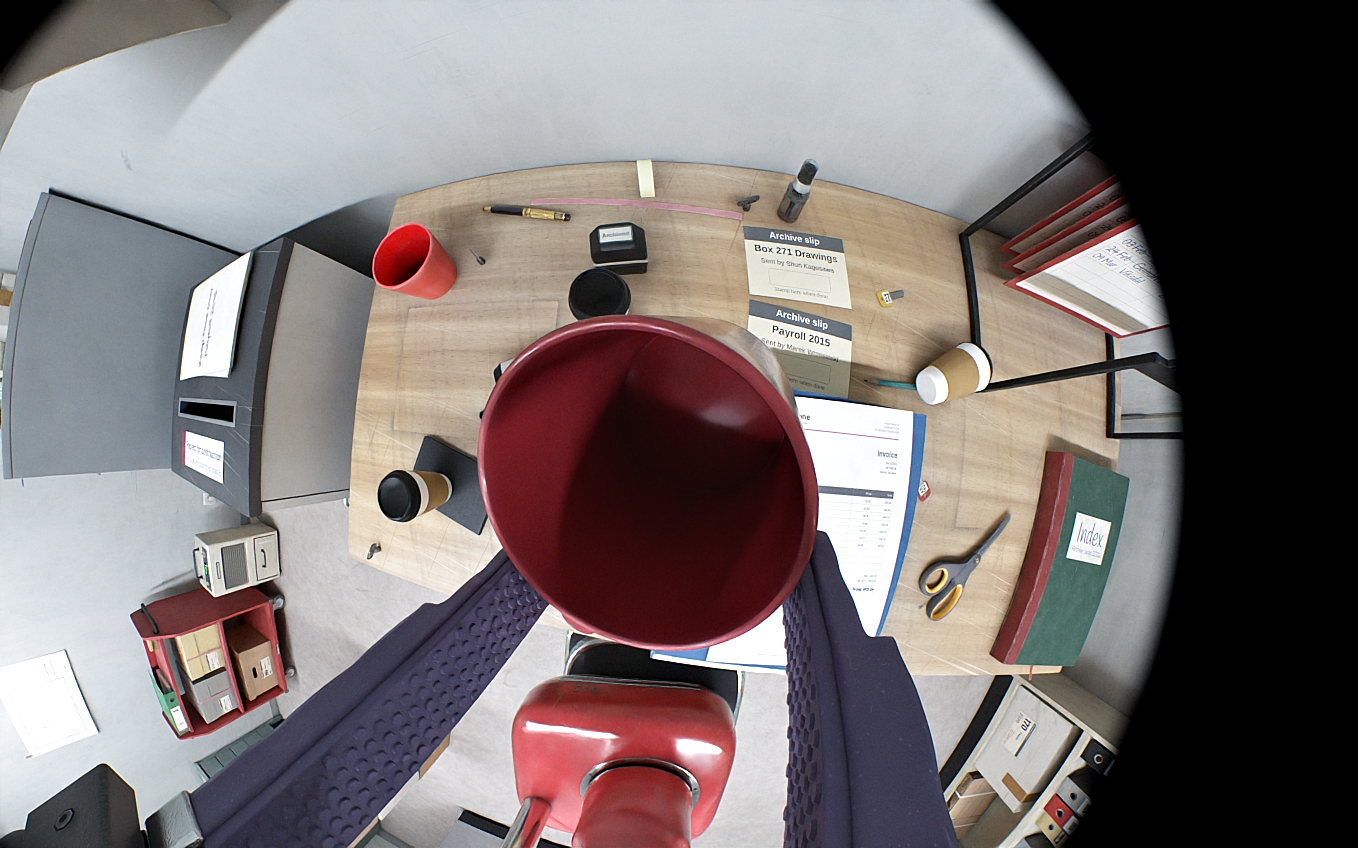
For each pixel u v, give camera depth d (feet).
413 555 1.848
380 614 5.249
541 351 0.239
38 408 1.094
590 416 0.461
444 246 1.701
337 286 1.870
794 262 1.134
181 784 4.044
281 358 1.632
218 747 5.228
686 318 0.242
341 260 2.868
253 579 5.520
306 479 1.935
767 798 3.203
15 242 0.967
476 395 1.670
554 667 4.267
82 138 0.584
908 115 0.508
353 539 2.007
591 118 1.132
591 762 1.287
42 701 1.974
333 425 2.085
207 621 4.490
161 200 1.360
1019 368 0.704
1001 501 0.787
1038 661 0.554
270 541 5.914
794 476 0.260
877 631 0.882
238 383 1.562
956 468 0.900
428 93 1.019
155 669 4.015
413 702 0.213
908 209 0.864
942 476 0.933
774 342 1.203
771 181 1.115
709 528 0.409
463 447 1.707
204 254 2.079
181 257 1.893
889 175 0.815
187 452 1.901
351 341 2.091
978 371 0.703
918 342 0.944
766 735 3.285
